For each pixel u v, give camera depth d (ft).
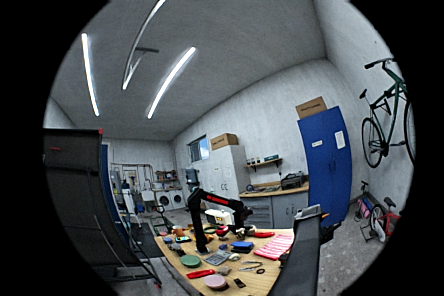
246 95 8.162
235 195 6.683
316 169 3.806
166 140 16.334
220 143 7.819
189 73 5.627
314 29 1.427
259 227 5.330
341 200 2.415
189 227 6.856
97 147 1.220
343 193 2.439
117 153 9.439
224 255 1.257
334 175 3.073
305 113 4.338
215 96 8.762
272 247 1.243
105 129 6.326
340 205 2.363
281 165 6.398
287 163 6.151
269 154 6.964
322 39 1.845
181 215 10.239
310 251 0.167
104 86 2.302
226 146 7.277
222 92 8.400
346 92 2.941
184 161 13.818
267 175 6.967
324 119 3.560
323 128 3.625
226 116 9.404
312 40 2.437
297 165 5.718
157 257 2.088
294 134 5.920
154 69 4.167
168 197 12.487
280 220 4.613
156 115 9.001
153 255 2.100
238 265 0.925
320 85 4.396
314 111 3.975
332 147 3.288
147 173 12.773
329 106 4.198
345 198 2.243
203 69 5.609
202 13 1.631
